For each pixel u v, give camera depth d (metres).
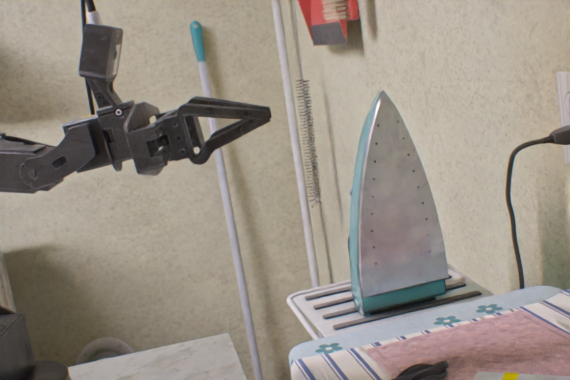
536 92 1.066
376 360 0.871
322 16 1.766
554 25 0.997
